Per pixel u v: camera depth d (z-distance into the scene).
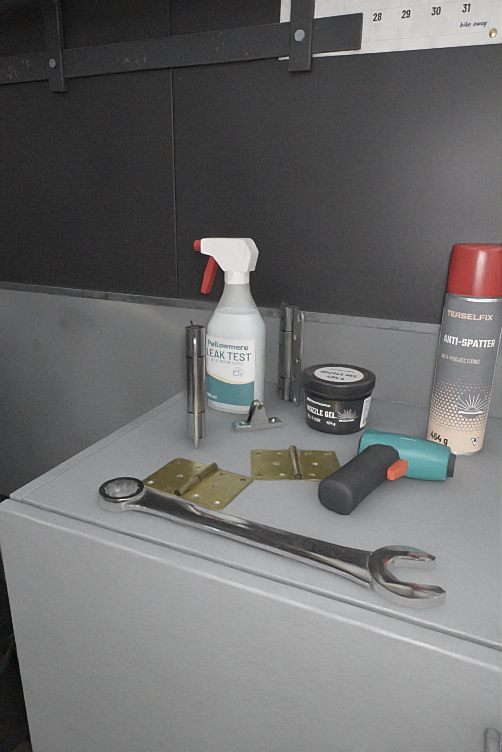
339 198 0.745
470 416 0.607
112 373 1.006
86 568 0.480
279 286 0.818
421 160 0.689
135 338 0.960
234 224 0.820
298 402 0.755
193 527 0.479
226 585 0.416
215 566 0.431
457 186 0.681
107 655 0.504
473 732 0.361
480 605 0.391
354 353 0.800
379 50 0.672
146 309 0.932
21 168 0.958
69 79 0.867
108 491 0.526
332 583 0.411
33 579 0.518
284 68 0.726
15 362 1.106
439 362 0.617
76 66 0.847
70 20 0.836
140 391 0.990
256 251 0.695
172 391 0.960
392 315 0.760
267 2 0.711
